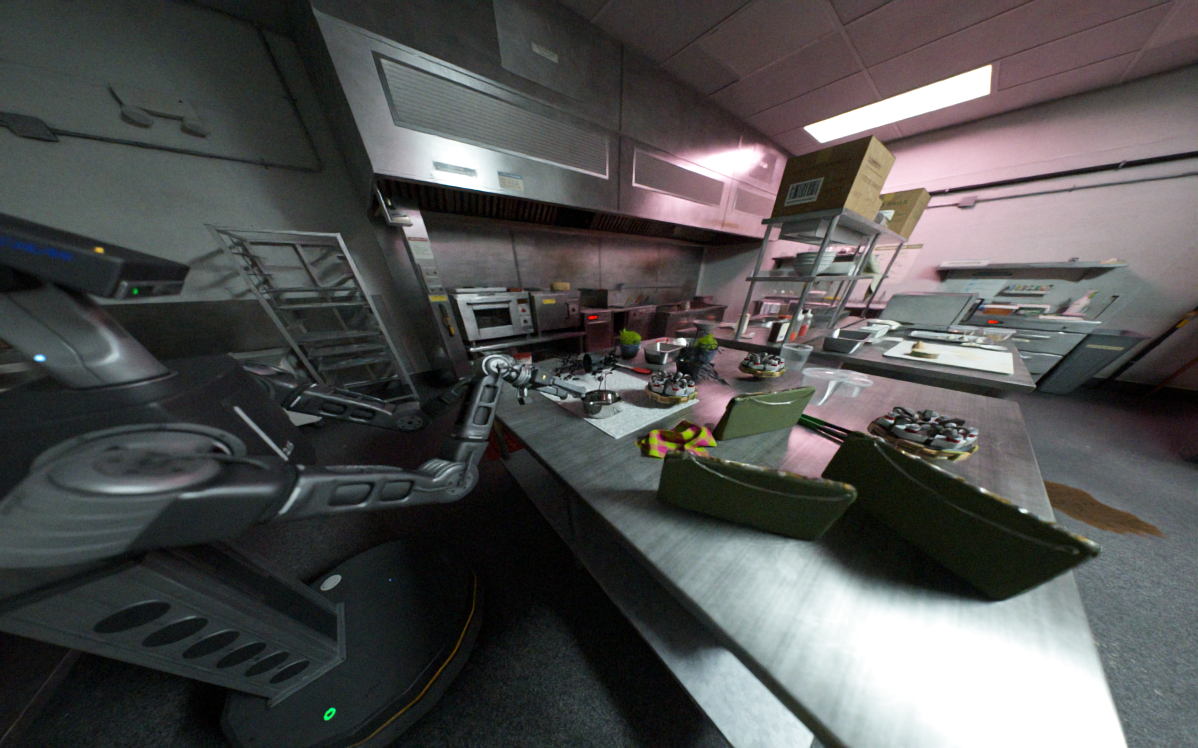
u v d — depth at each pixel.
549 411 0.881
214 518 0.278
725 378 1.152
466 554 1.137
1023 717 0.266
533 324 2.810
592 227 3.292
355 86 1.200
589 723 0.705
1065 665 0.302
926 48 1.808
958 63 1.939
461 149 1.500
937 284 3.212
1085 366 2.424
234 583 0.500
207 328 1.982
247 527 0.301
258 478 0.304
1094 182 2.366
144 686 0.775
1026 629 0.332
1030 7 1.535
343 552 1.150
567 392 0.809
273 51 1.672
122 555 0.343
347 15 1.112
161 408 0.299
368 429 2.086
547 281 3.411
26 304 0.287
